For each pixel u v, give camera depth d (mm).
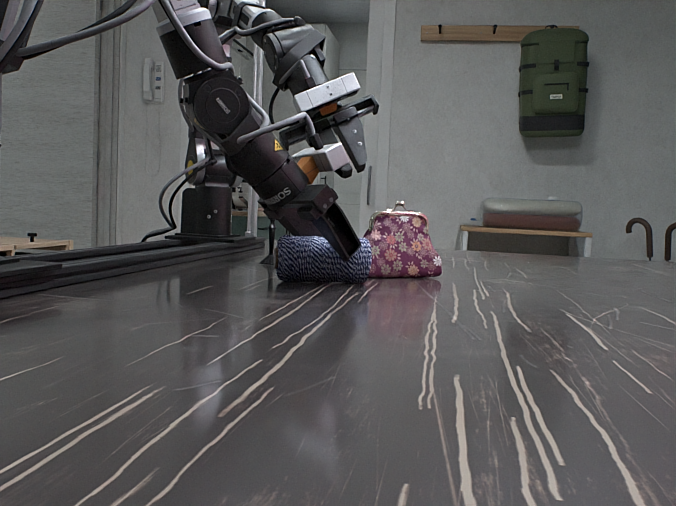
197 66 667
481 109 3104
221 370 362
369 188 3201
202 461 235
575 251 3075
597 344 484
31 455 233
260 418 285
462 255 1384
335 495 212
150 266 845
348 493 214
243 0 1086
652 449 268
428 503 210
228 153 689
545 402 328
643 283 959
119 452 240
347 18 5726
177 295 632
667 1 2942
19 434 252
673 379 388
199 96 670
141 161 3396
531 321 574
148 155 3387
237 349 414
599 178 3037
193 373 353
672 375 398
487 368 394
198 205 1180
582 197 3055
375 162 3232
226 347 419
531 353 442
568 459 253
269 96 5318
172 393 315
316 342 446
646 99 2983
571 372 394
